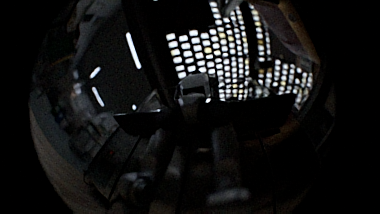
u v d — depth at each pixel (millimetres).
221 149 208
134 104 3348
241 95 3596
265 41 2045
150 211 203
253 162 300
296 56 884
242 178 261
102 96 3582
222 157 190
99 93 3518
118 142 685
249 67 2965
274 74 2519
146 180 163
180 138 592
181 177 360
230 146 204
